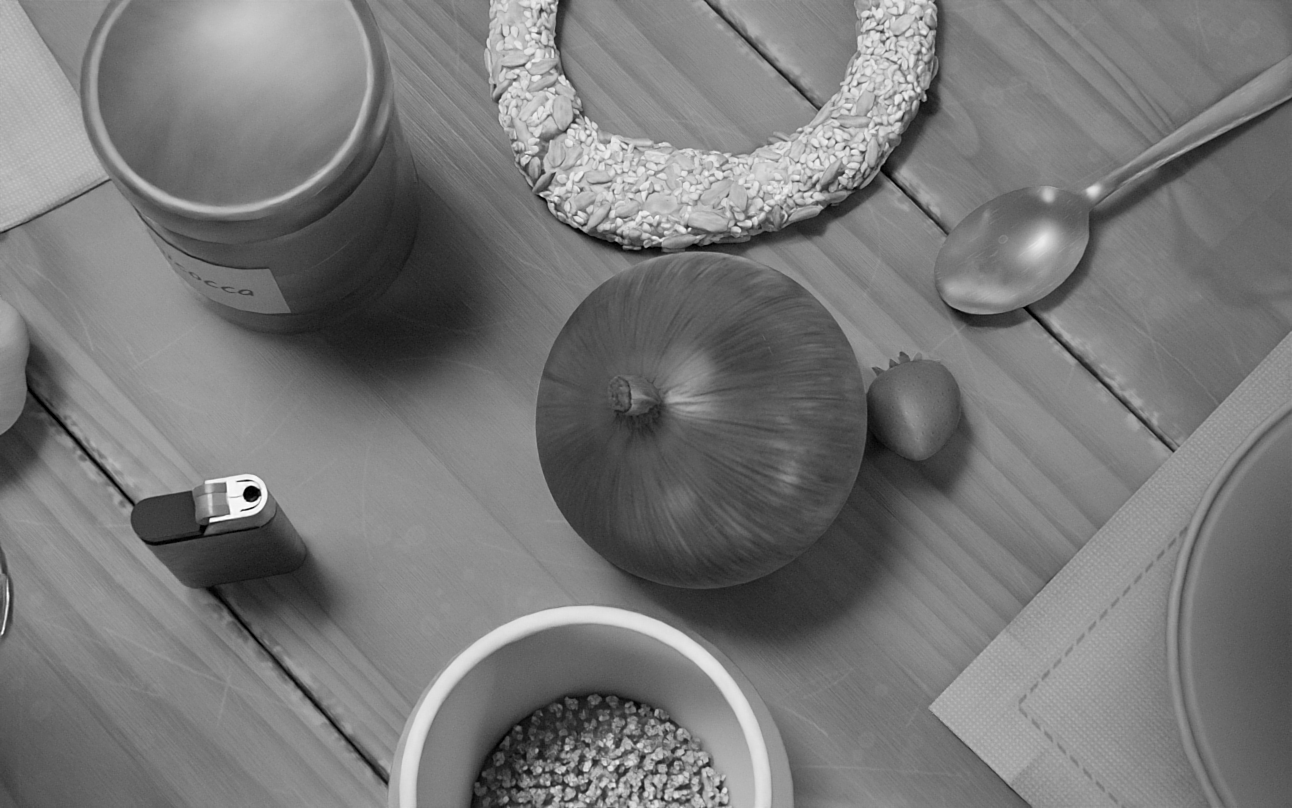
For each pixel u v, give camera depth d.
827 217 0.683
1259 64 0.691
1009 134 0.688
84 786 0.649
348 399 0.674
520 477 0.667
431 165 0.691
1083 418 0.667
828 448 0.604
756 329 0.600
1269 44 0.693
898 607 0.655
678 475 0.596
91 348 0.680
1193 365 0.670
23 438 0.674
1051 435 0.666
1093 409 0.667
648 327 0.603
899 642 0.653
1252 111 0.683
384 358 0.677
